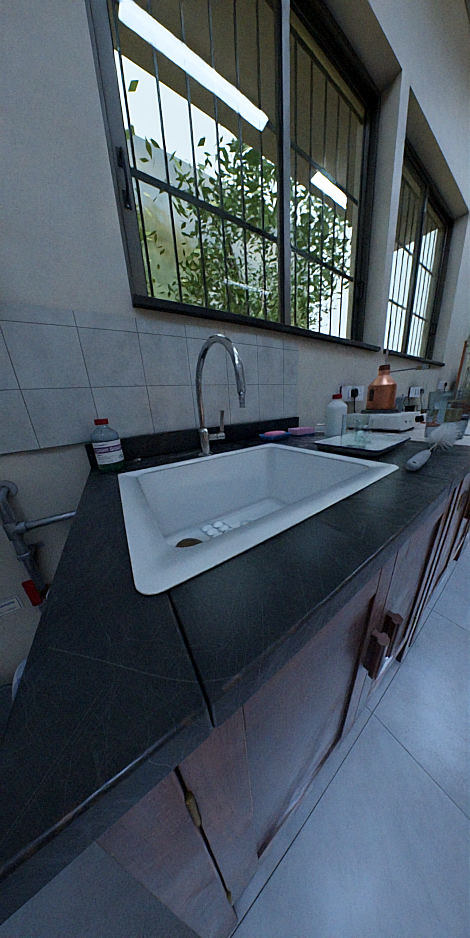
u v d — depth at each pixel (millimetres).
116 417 585
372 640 357
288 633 123
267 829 328
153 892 153
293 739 281
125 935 343
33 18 349
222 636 124
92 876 397
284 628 126
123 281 527
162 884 157
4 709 537
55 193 423
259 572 172
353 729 586
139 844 127
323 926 342
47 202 420
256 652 114
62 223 441
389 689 666
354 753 542
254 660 110
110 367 550
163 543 214
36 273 437
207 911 238
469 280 2043
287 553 191
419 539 403
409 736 561
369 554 181
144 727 87
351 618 270
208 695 97
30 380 468
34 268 434
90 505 323
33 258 429
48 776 74
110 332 532
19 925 350
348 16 754
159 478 494
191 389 688
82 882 391
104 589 163
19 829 63
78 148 425
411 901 355
